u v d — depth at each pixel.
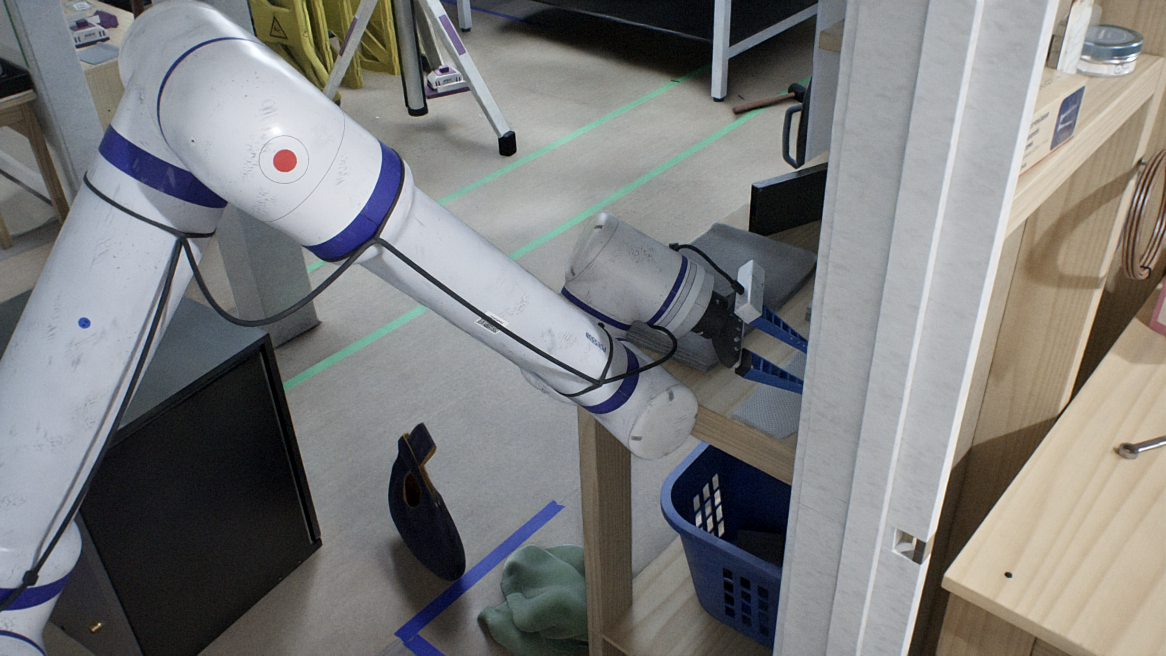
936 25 0.631
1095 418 1.199
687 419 1.176
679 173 3.673
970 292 0.712
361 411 2.621
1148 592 0.986
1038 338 1.185
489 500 2.335
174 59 0.812
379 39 4.592
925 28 0.637
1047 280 1.144
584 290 1.245
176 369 1.832
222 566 1.995
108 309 0.884
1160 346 1.308
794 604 1.003
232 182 0.767
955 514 1.389
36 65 3.212
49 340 0.885
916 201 0.697
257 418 1.956
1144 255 1.095
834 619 0.957
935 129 0.663
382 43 4.588
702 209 3.443
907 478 0.829
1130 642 0.940
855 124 0.713
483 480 2.391
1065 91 0.772
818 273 0.805
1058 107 0.771
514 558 2.153
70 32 3.255
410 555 2.205
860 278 0.770
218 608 2.021
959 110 0.648
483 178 3.703
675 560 1.981
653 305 1.248
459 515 2.299
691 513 1.865
